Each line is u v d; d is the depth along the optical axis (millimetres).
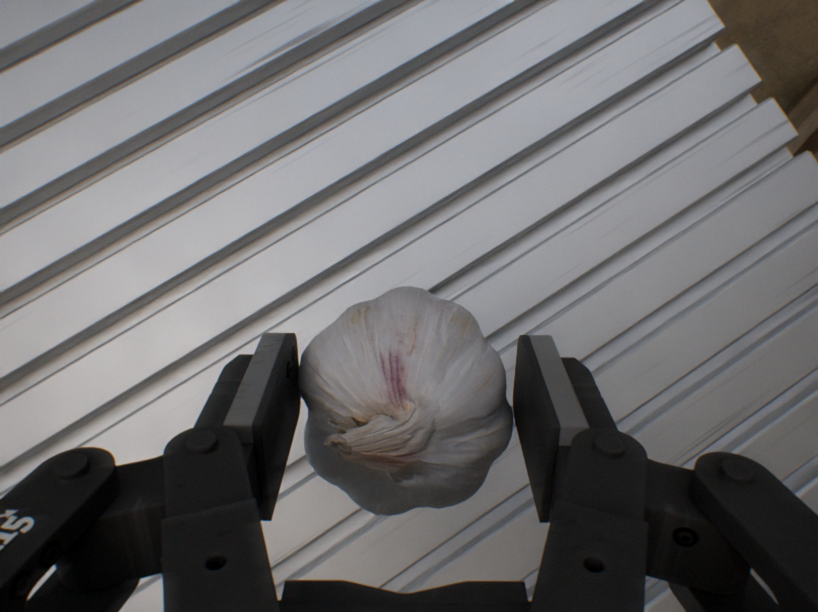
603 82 327
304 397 142
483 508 297
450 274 308
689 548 101
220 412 122
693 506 101
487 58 323
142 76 308
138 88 306
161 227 299
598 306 313
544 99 323
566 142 334
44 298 291
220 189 316
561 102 324
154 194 301
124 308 294
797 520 92
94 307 292
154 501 100
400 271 307
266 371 128
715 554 100
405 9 323
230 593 73
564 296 324
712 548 100
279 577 297
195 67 309
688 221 335
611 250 317
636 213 320
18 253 292
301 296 313
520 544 297
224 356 296
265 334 142
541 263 313
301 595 81
